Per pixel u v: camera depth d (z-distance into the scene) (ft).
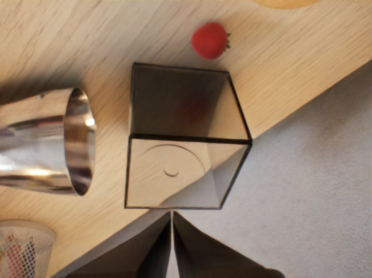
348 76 0.937
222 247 0.362
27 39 0.666
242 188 1.045
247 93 0.835
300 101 0.875
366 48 0.766
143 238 0.405
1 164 0.616
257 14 0.675
